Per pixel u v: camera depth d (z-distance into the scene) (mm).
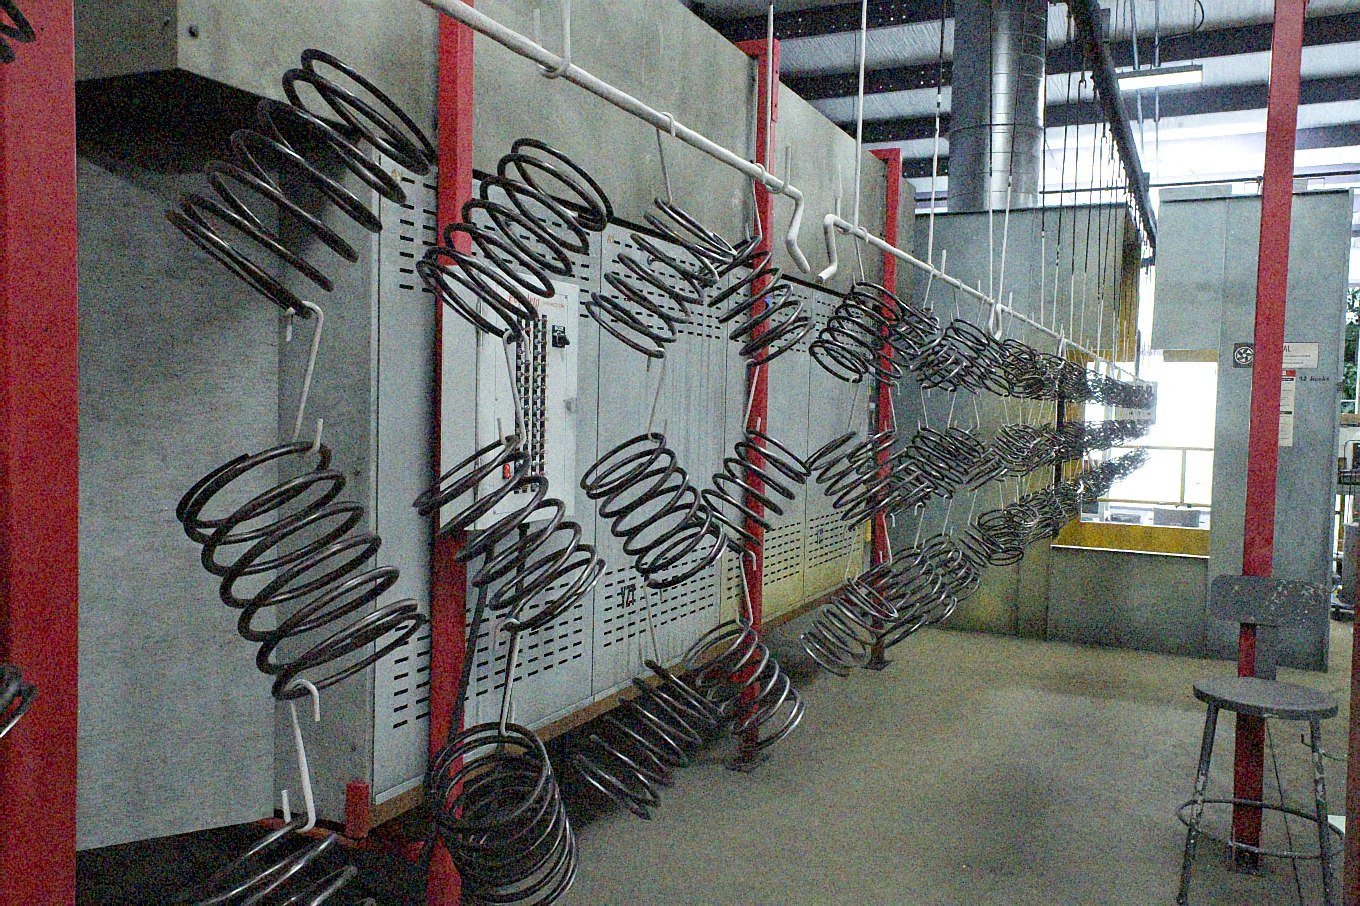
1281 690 3193
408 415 2407
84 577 2241
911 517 6973
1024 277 6638
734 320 4028
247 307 2363
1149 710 5146
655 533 3519
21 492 1158
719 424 3945
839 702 5125
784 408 4546
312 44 2142
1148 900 3148
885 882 3205
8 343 1143
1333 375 5988
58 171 1180
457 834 751
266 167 2368
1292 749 4618
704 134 3775
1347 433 9704
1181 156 12501
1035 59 7247
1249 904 3148
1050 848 3492
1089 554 6534
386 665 2378
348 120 591
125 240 2245
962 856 3407
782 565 4605
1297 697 3119
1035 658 6152
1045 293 6590
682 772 4102
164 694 2325
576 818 3630
